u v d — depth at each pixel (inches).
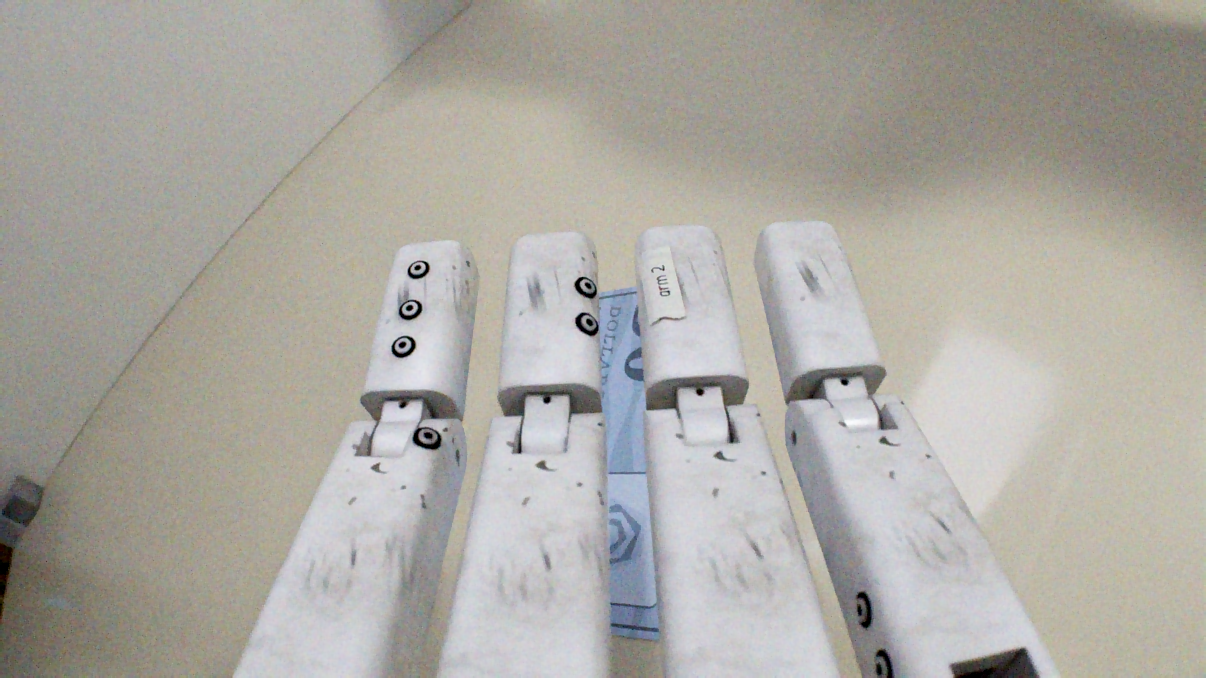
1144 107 6.64
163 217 21.05
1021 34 8.58
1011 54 8.45
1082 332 5.72
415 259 3.52
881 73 9.70
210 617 10.15
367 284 14.09
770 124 10.31
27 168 16.75
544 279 3.36
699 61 12.68
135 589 12.21
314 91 22.88
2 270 17.38
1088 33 7.84
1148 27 7.25
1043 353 5.86
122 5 16.67
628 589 6.76
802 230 3.48
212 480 12.92
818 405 2.86
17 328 18.50
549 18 18.83
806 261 3.33
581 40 16.39
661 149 11.40
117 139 18.63
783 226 3.51
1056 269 6.27
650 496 2.54
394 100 21.77
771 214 9.09
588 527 2.25
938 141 8.25
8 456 19.73
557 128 13.85
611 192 11.35
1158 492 4.46
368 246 15.26
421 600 2.25
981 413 5.91
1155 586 4.06
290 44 21.36
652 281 3.31
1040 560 4.79
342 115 24.10
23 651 14.10
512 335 3.16
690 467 2.48
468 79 18.93
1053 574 4.66
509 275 3.48
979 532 2.01
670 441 2.64
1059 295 6.09
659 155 11.31
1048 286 6.22
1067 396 5.47
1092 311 5.77
